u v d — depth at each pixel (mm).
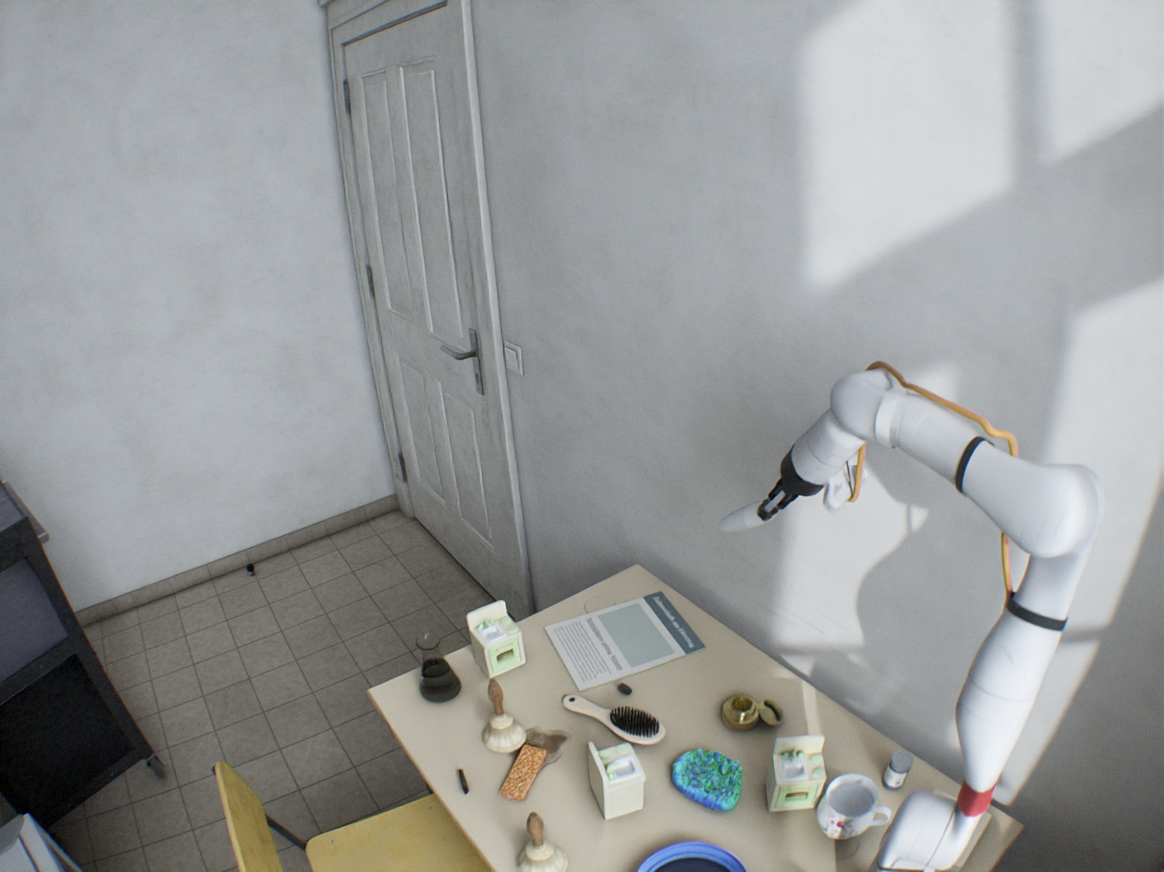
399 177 2324
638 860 1002
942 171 829
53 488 2414
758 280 1191
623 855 1014
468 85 1718
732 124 1115
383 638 2608
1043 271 749
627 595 1623
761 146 1082
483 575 2804
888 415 785
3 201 1952
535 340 1892
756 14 980
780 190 1084
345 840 1339
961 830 628
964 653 1016
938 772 1055
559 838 1055
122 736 1860
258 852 1031
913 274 929
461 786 1165
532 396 2001
